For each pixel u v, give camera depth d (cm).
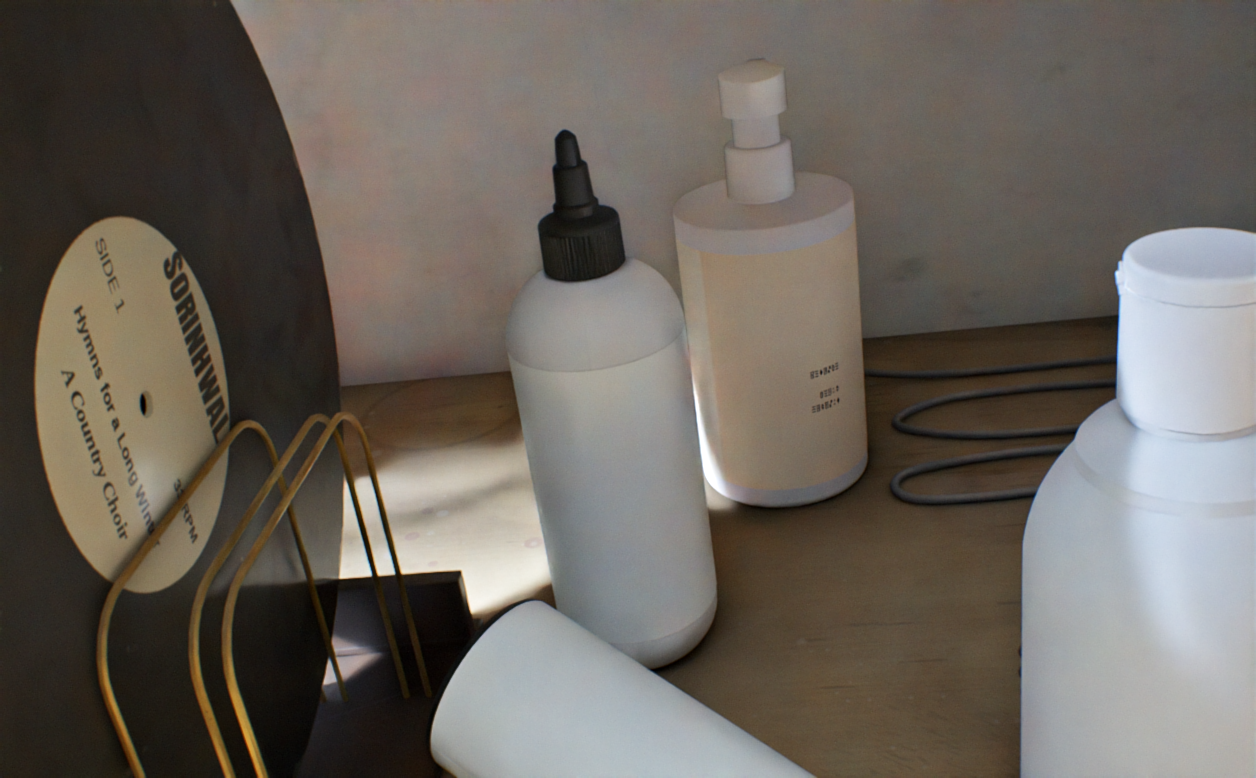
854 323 51.7
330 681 46.1
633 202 67.2
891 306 68.9
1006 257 67.2
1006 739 39.6
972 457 54.9
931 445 57.1
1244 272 21.4
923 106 63.9
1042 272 67.5
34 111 28.9
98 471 30.5
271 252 42.2
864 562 49.4
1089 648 23.9
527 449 42.1
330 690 45.6
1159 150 64.2
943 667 43.1
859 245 67.5
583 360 38.5
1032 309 68.5
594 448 39.9
